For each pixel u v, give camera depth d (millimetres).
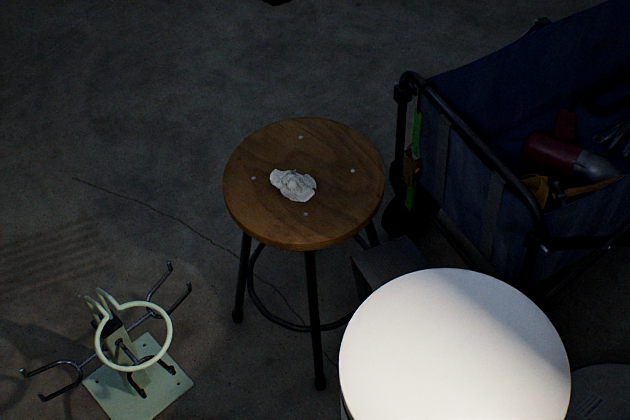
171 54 2670
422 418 1141
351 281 2099
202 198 2292
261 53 2650
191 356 1990
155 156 2398
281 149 1646
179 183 2330
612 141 1987
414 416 1143
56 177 2368
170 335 1479
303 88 2541
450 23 2693
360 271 1329
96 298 2107
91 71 2639
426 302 1254
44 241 2228
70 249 2207
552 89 2048
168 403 1912
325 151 1636
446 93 1833
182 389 1932
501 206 1632
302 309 2055
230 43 2688
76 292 2121
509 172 1517
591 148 2015
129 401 1920
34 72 2650
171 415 1899
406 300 1259
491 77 1886
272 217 1541
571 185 1947
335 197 1563
